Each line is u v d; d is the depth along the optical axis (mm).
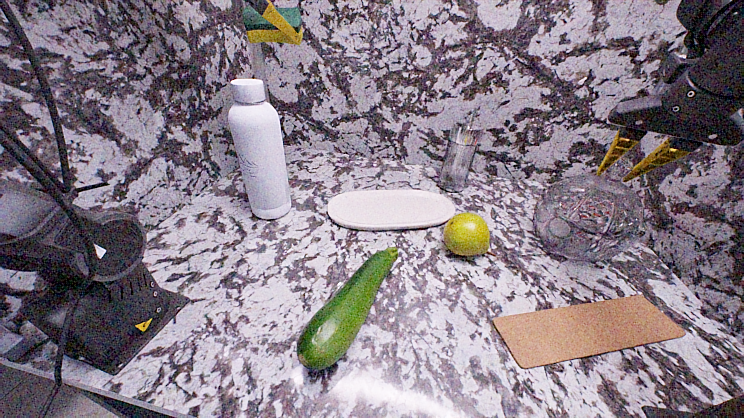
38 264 213
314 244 427
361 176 618
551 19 471
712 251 377
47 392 995
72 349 245
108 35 328
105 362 262
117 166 364
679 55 310
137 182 395
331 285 365
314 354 245
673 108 274
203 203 497
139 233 255
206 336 298
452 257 423
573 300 369
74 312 230
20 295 290
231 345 292
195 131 482
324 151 718
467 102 577
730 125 272
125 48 349
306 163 654
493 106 571
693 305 375
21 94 265
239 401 251
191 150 481
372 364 285
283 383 265
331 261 400
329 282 369
